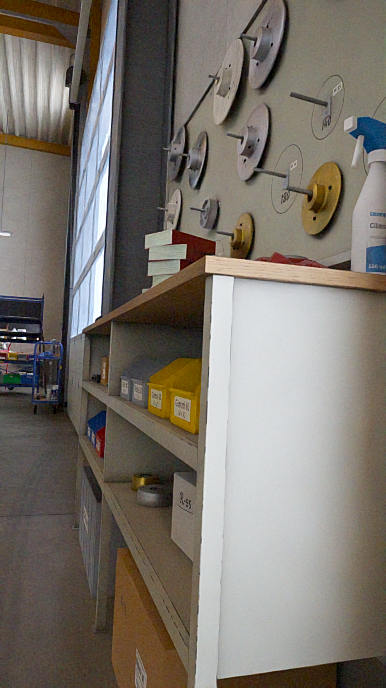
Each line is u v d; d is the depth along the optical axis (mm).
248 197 1554
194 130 2186
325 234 1114
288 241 1282
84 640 1451
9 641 1429
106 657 1374
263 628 665
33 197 13293
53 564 1971
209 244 1669
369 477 718
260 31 1418
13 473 3443
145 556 961
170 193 2549
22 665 1321
